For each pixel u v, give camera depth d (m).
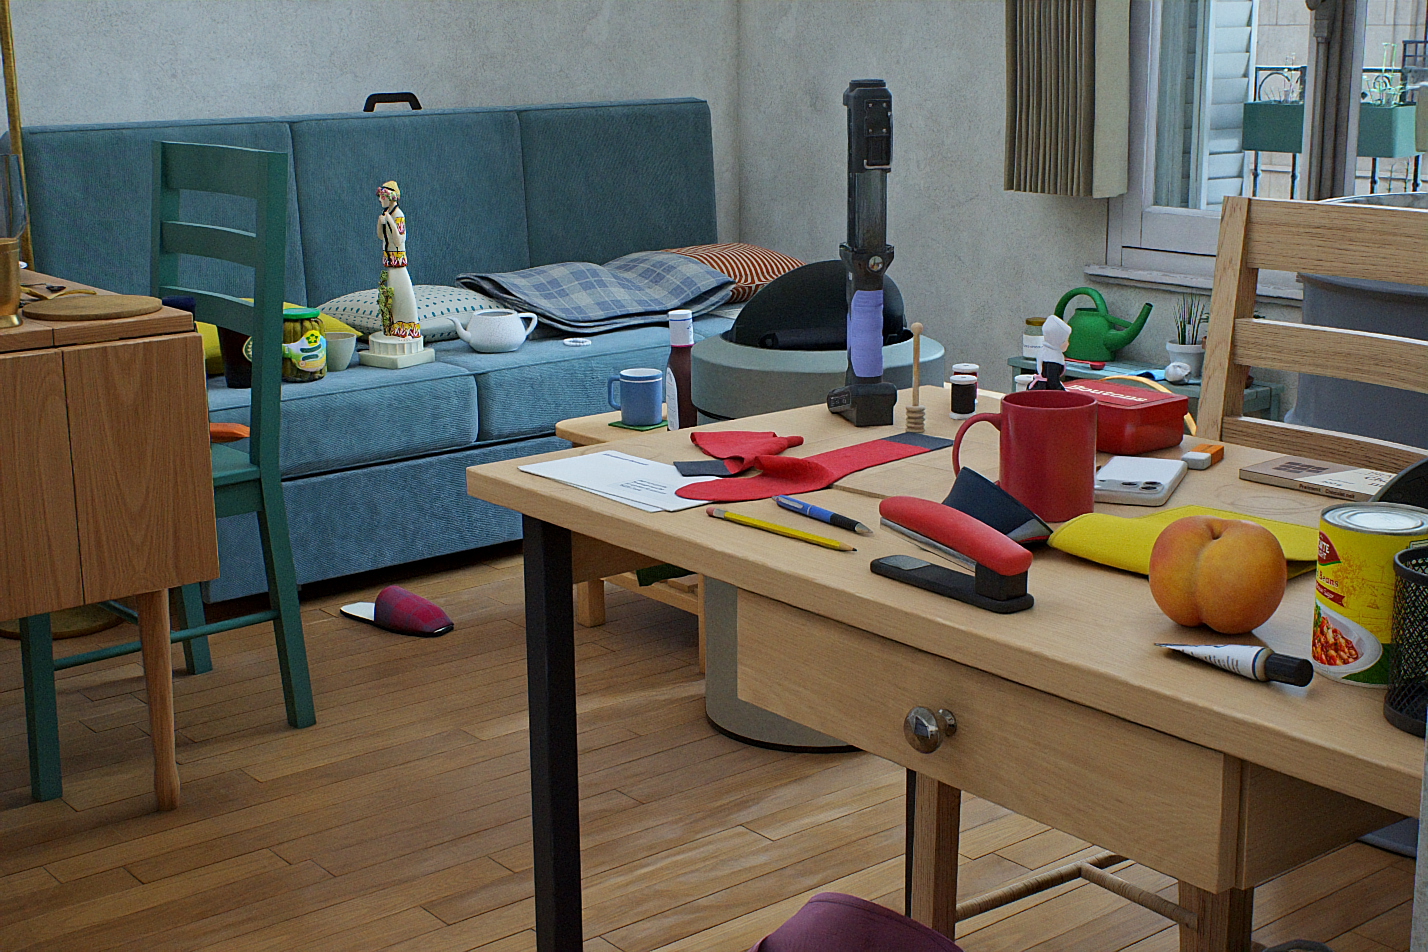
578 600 3.776
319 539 3.896
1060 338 1.820
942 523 1.423
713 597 3.176
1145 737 1.254
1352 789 1.129
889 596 1.429
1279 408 4.345
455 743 3.179
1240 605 1.303
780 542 1.577
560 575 1.851
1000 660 1.334
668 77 5.454
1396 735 1.150
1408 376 2.034
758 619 1.549
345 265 4.655
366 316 4.324
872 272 1.974
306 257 4.599
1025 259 4.860
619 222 5.144
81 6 4.395
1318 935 2.498
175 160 3.304
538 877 1.930
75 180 4.230
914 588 1.448
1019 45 4.541
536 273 4.575
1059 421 1.608
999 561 1.379
